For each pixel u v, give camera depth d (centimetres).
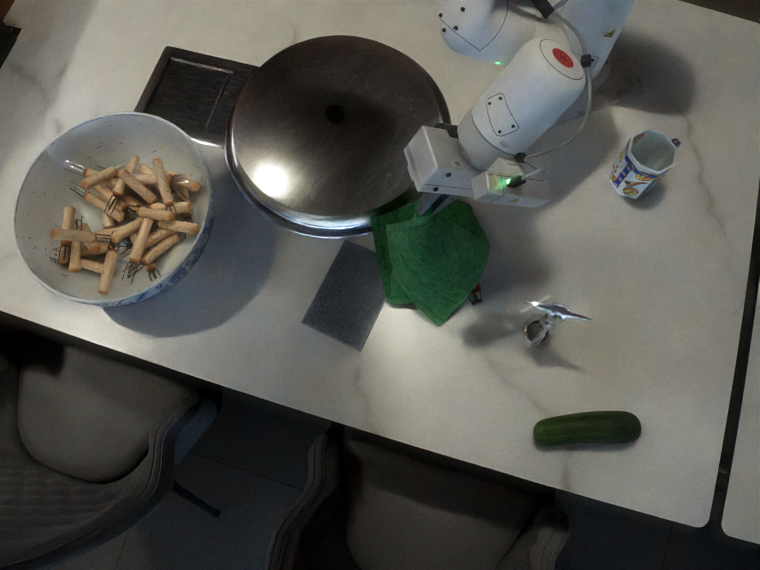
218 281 98.2
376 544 111.4
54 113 108.0
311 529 107.7
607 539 152.8
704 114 104.7
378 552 111.0
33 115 108.0
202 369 94.3
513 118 62.9
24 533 87.2
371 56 105.0
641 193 97.8
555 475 88.6
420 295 92.3
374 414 91.8
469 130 67.0
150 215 94.9
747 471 87.8
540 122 62.9
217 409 126.6
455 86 107.2
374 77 103.8
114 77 109.7
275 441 162.0
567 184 101.5
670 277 96.5
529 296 96.3
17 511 93.8
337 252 98.2
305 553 103.7
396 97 102.6
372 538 111.7
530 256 98.1
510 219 100.0
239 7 113.3
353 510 113.5
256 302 97.1
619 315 95.0
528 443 90.0
